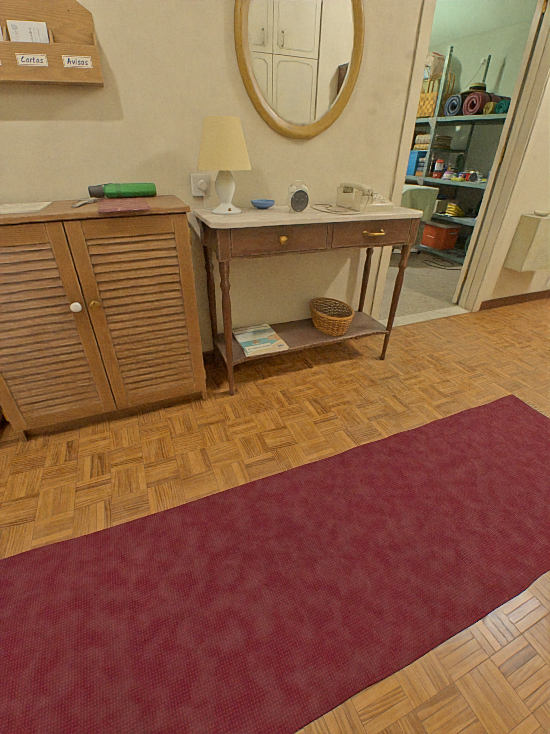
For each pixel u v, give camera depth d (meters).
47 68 1.012
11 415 1.274
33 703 0.703
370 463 1.310
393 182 1.775
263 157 1.471
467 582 0.942
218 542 1.036
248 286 1.762
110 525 1.079
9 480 1.212
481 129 3.848
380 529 1.080
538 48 1.794
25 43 0.963
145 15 1.091
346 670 0.774
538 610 0.882
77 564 0.966
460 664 0.786
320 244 1.417
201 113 1.301
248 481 1.239
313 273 1.873
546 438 1.434
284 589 0.925
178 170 1.372
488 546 1.031
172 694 0.730
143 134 1.264
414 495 1.189
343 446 1.392
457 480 1.246
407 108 1.587
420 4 1.382
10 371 1.200
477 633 0.840
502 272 2.499
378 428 1.485
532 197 2.225
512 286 2.634
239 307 1.804
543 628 0.846
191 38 1.170
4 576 0.927
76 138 1.192
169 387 1.489
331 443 1.406
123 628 0.836
